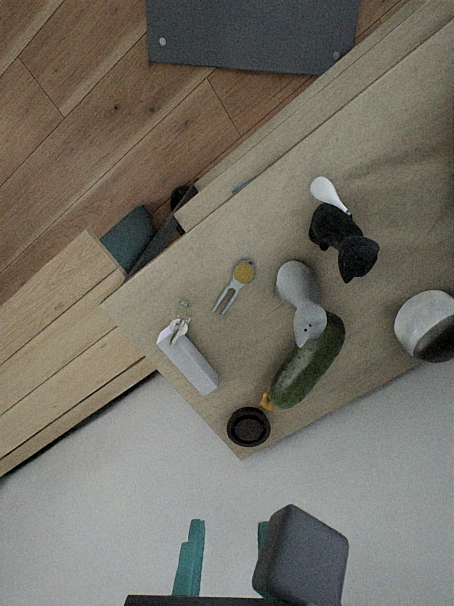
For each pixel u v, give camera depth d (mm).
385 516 369
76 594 581
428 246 385
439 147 342
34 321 918
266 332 432
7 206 1243
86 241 825
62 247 1308
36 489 999
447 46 307
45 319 916
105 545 625
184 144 1156
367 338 436
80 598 568
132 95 1095
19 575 732
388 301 413
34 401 1036
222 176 718
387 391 481
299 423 497
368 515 380
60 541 726
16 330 930
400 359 449
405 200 363
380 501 383
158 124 1130
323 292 408
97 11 1005
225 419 494
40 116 1121
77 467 932
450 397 418
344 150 343
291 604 98
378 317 423
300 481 465
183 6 990
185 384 467
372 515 378
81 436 1073
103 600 533
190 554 212
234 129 1137
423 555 325
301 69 1055
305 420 494
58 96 1097
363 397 499
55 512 830
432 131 335
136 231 1071
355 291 408
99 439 972
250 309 418
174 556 508
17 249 1312
